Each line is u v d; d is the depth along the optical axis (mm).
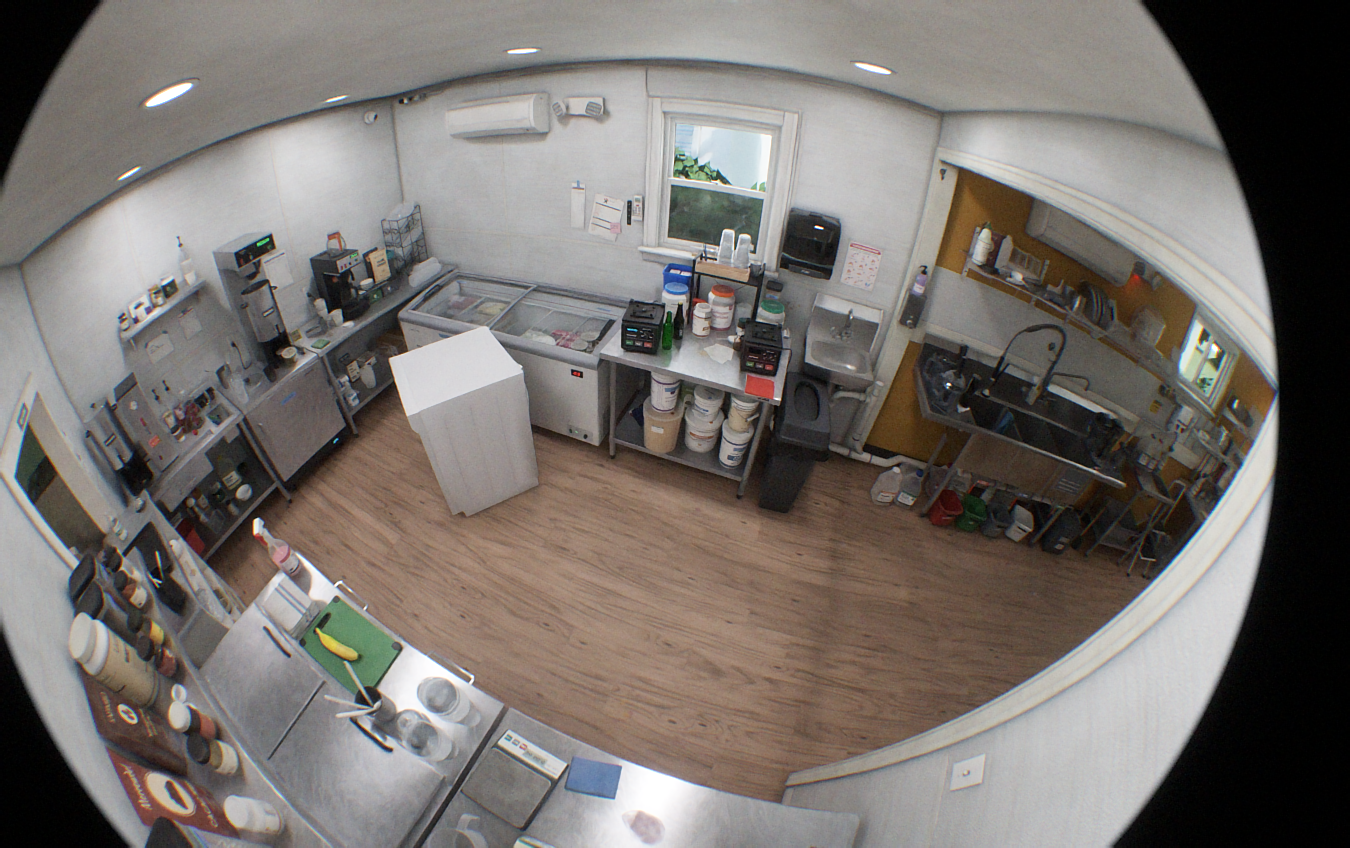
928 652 1734
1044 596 1799
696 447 2696
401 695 935
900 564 2218
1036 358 1932
